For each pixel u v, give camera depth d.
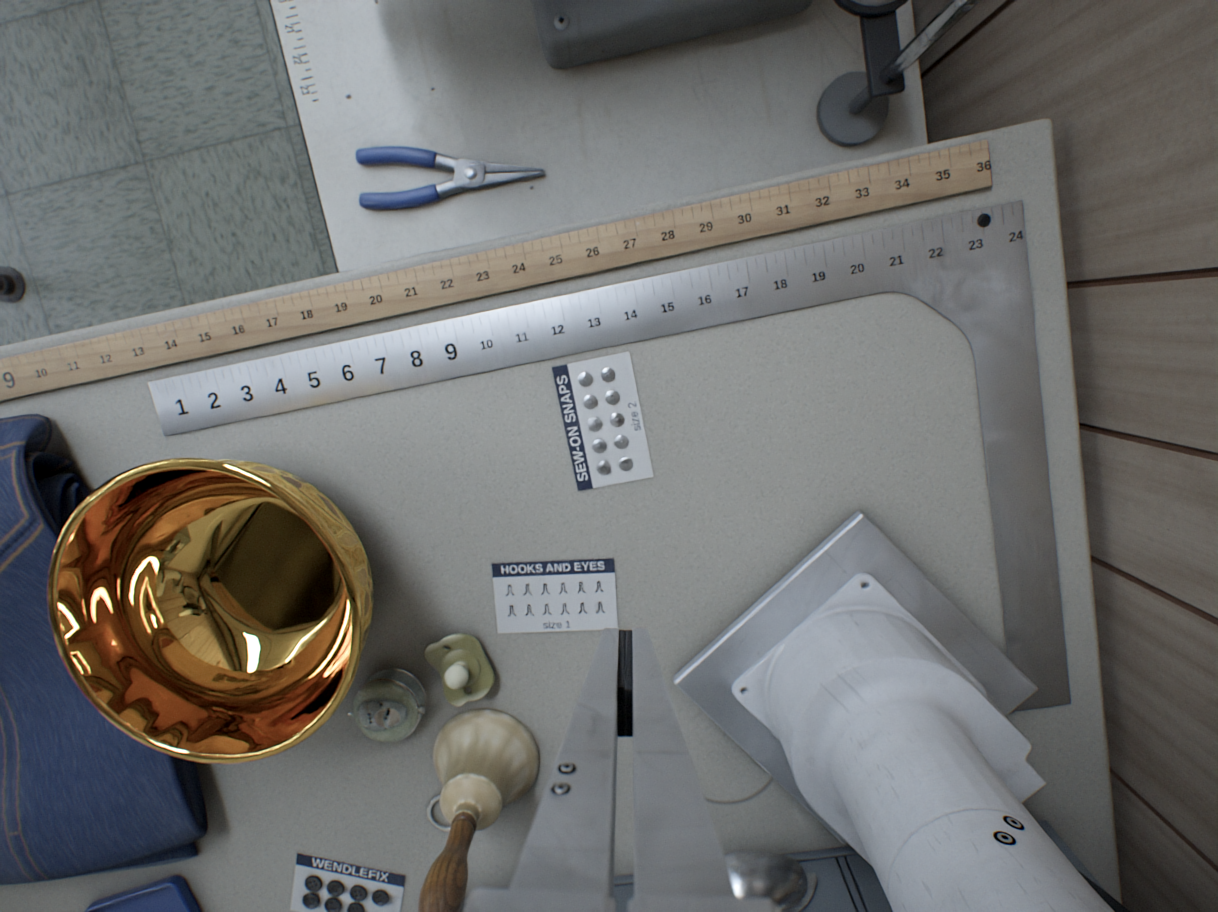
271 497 0.489
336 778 0.534
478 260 0.456
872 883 0.482
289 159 1.332
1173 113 0.363
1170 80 0.361
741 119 0.567
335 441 0.488
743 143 0.570
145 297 1.394
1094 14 0.404
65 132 1.347
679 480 0.479
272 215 1.352
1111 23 0.393
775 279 0.450
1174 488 0.412
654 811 0.120
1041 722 0.494
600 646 0.189
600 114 0.573
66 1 1.306
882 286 0.447
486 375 0.474
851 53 0.554
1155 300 0.399
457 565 0.499
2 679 0.498
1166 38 0.358
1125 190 0.406
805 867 0.507
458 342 0.469
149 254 1.379
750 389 0.465
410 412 0.481
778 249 0.449
